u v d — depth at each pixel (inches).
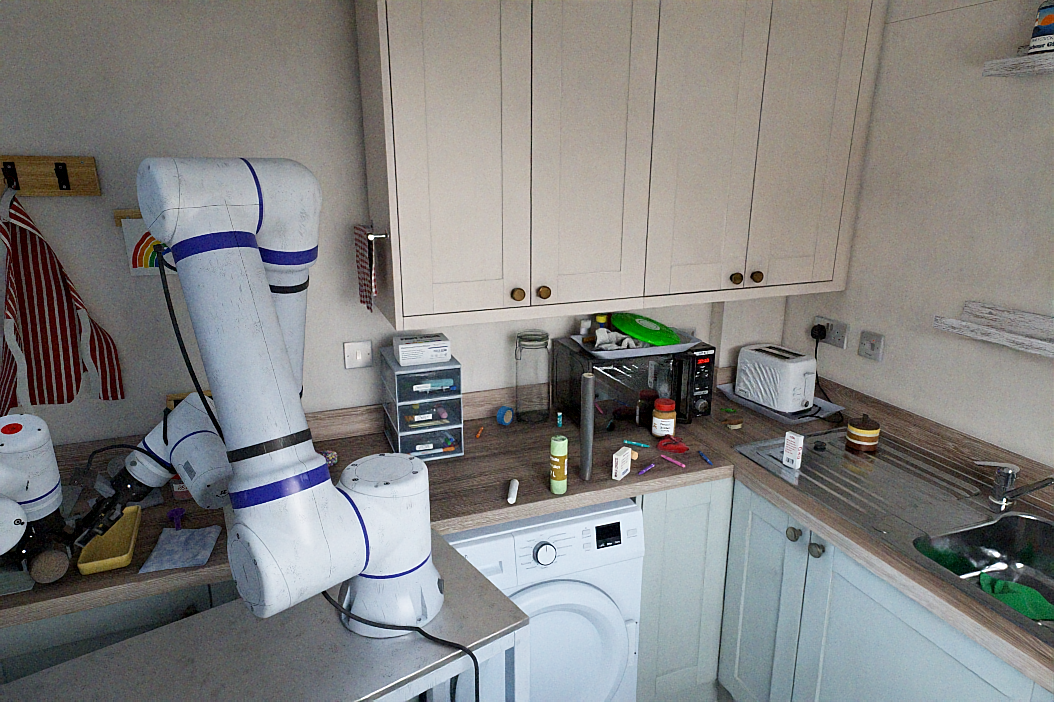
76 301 67.66
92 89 66.99
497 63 67.03
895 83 81.59
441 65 65.18
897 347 84.61
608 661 73.89
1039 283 69.00
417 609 49.94
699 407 87.75
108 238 70.60
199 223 42.97
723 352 99.74
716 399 97.43
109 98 67.64
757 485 73.90
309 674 45.35
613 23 70.24
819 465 77.79
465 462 77.53
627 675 77.13
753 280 84.12
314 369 81.61
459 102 66.67
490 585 54.31
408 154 66.03
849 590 64.80
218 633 49.21
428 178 67.47
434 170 67.48
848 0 79.59
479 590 53.70
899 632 60.08
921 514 67.87
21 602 54.33
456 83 66.11
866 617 63.28
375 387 84.94
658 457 78.96
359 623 48.59
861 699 65.00
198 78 69.80
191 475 53.39
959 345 77.23
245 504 42.68
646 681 82.20
